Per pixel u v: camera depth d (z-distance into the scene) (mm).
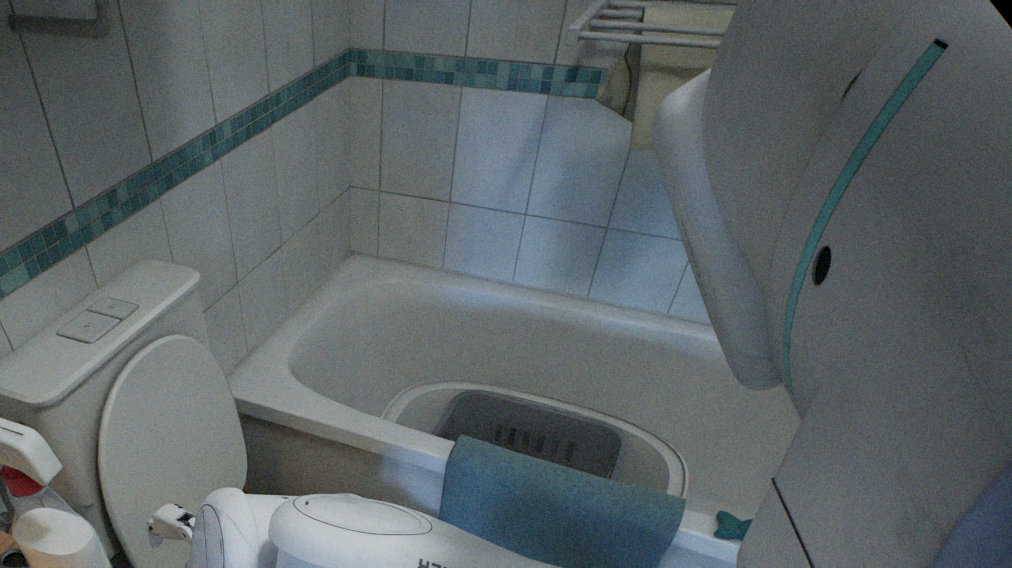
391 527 280
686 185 167
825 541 86
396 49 1482
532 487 1240
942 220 66
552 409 1710
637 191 1457
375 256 1870
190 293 1086
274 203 1459
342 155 1664
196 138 1167
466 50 1423
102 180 1010
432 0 1387
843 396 82
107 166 1009
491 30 1376
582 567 1318
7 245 901
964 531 62
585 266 1622
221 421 1243
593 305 1654
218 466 1276
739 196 126
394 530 276
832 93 93
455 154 1582
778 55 110
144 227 1125
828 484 86
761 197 113
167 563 1215
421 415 1840
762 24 119
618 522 1195
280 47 1292
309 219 1623
